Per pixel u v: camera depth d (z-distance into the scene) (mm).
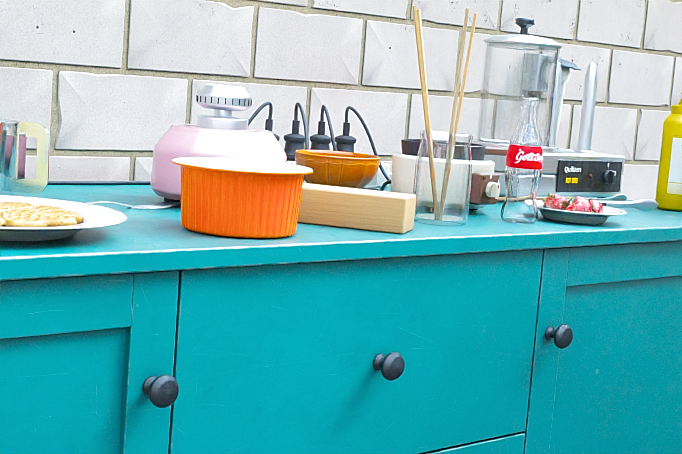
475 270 1595
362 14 2215
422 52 1684
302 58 2133
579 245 1717
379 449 1522
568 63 2485
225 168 1347
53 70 1821
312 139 2059
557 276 1713
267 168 1488
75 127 1856
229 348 1340
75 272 1184
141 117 1931
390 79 2280
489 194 1798
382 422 1518
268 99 2096
